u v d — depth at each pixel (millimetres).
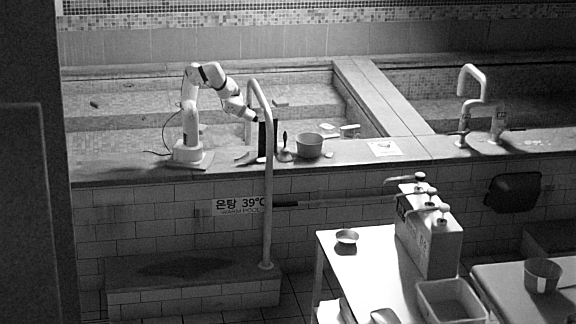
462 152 4500
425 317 2751
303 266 4571
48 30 2737
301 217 4430
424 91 6039
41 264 2056
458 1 5846
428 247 2923
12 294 2076
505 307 3182
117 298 4082
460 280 2840
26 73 2785
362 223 4527
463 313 2797
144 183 4132
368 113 5084
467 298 2802
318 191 4377
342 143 4550
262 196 4325
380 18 5783
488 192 4543
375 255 3114
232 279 4162
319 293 3352
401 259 3096
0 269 2039
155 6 5422
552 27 6092
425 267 2964
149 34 5497
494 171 4558
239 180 4257
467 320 2635
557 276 3294
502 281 3338
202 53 5630
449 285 2842
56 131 2895
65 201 3018
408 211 2896
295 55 5775
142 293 4099
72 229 3074
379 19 5785
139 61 5563
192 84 4214
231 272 4210
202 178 4186
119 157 4304
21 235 2010
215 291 4183
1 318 2100
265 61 5685
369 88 5301
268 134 3944
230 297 4217
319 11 5670
